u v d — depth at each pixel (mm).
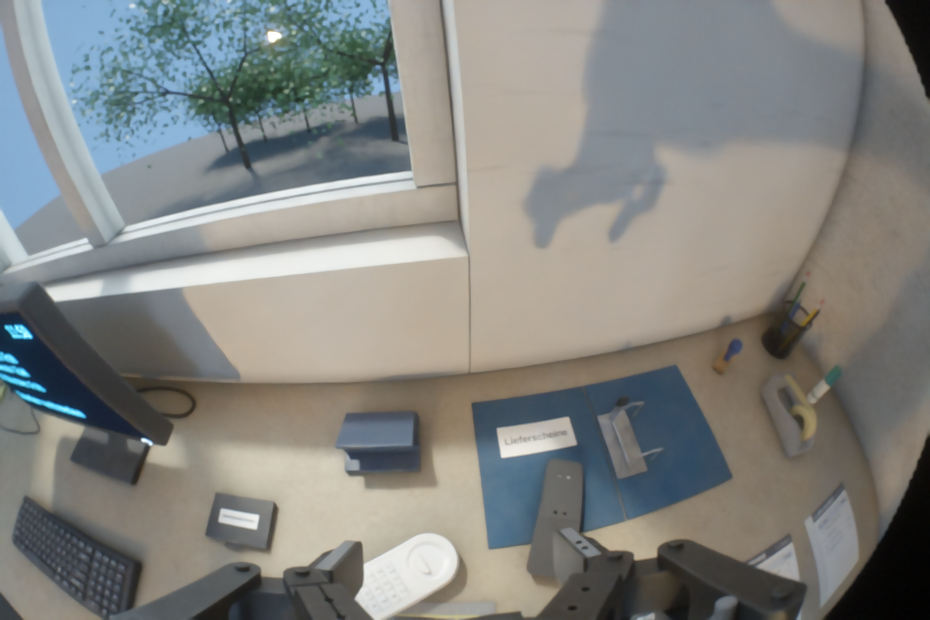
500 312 476
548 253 411
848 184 273
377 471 439
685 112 283
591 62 265
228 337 518
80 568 249
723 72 245
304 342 519
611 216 374
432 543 332
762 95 249
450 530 364
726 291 462
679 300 471
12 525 265
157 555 322
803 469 246
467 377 564
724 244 396
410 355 537
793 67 212
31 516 290
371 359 544
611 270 428
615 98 285
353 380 585
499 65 275
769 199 340
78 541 288
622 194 355
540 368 553
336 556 91
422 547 330
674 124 294
